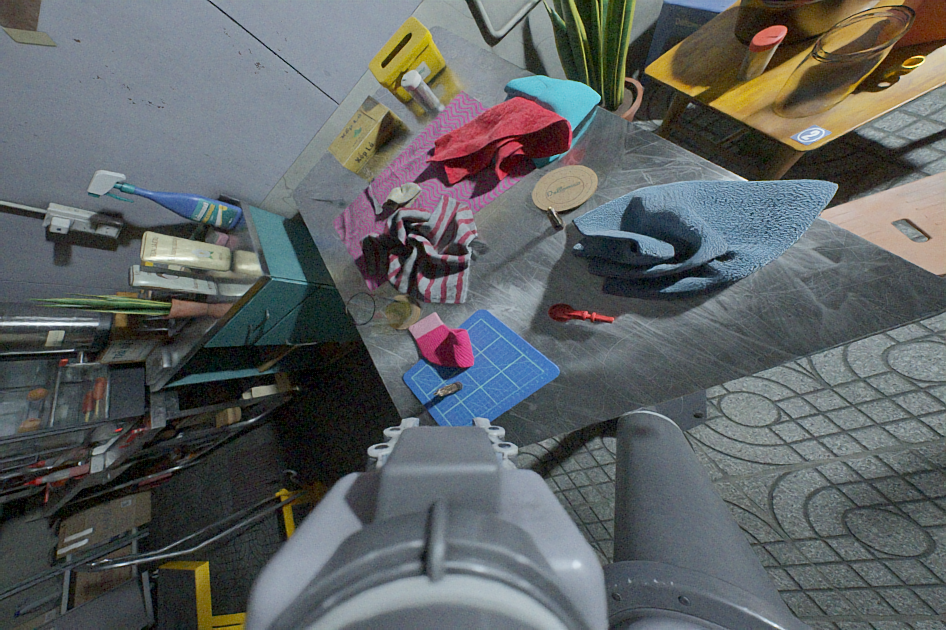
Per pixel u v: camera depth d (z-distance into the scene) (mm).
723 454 789
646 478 306
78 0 457
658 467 325
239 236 818
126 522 2885
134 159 679
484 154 449
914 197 511
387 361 515
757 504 742
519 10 709
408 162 565
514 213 423
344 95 729
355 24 613
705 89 520
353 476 92
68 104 556
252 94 654
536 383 366
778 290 264
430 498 64
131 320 948
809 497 698
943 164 666
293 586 53
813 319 250
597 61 775
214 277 875
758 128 472
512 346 390
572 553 60
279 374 1658
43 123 567
